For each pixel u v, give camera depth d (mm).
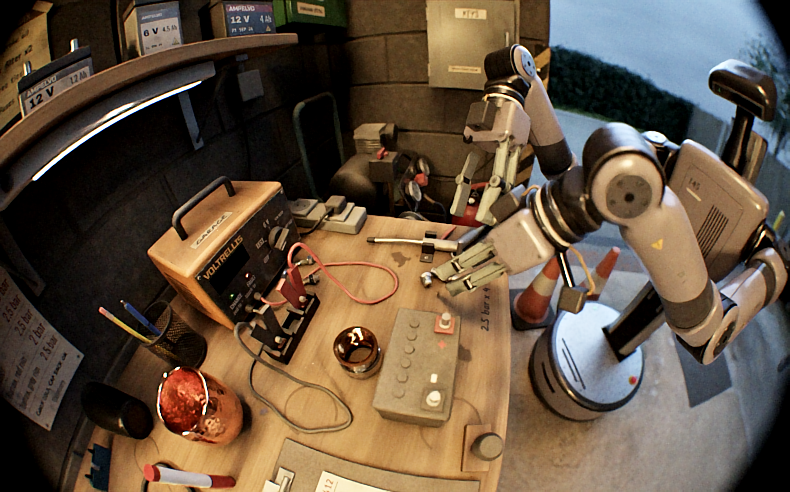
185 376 198
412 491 160
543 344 809
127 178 260
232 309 303
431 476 175
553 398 660
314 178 911
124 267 266
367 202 717
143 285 308
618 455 435
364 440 213
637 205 115
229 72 431
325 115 902
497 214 238
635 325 559
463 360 287
